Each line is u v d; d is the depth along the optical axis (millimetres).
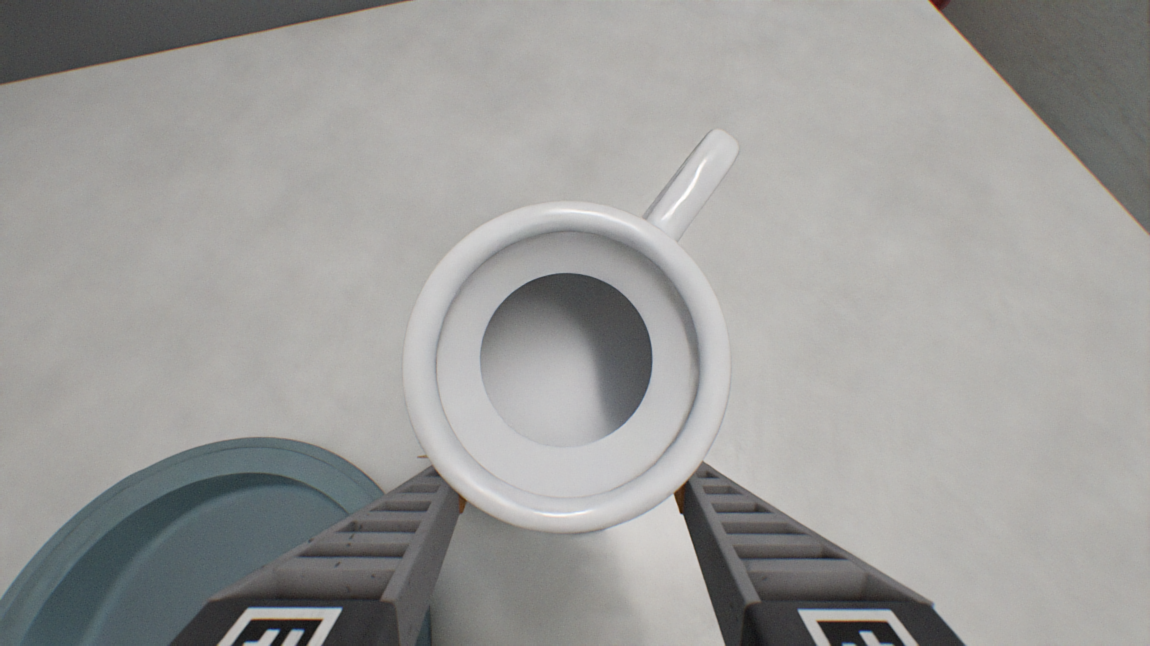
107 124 473
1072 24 1207
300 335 390
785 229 440
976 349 397
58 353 380
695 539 120
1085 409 378
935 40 545
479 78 507
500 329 213
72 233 423
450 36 532
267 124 477
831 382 383
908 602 86
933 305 412
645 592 322
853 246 434
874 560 333
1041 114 1330
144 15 478
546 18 547
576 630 313
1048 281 423
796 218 445
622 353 217
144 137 467
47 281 405
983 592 326
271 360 381
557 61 520
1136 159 1169
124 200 438
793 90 509
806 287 416
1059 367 392
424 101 493
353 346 387
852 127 490
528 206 126
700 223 440
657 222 134
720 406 125
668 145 476
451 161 463
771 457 359
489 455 130
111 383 371
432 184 452
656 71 517
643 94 503
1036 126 496
